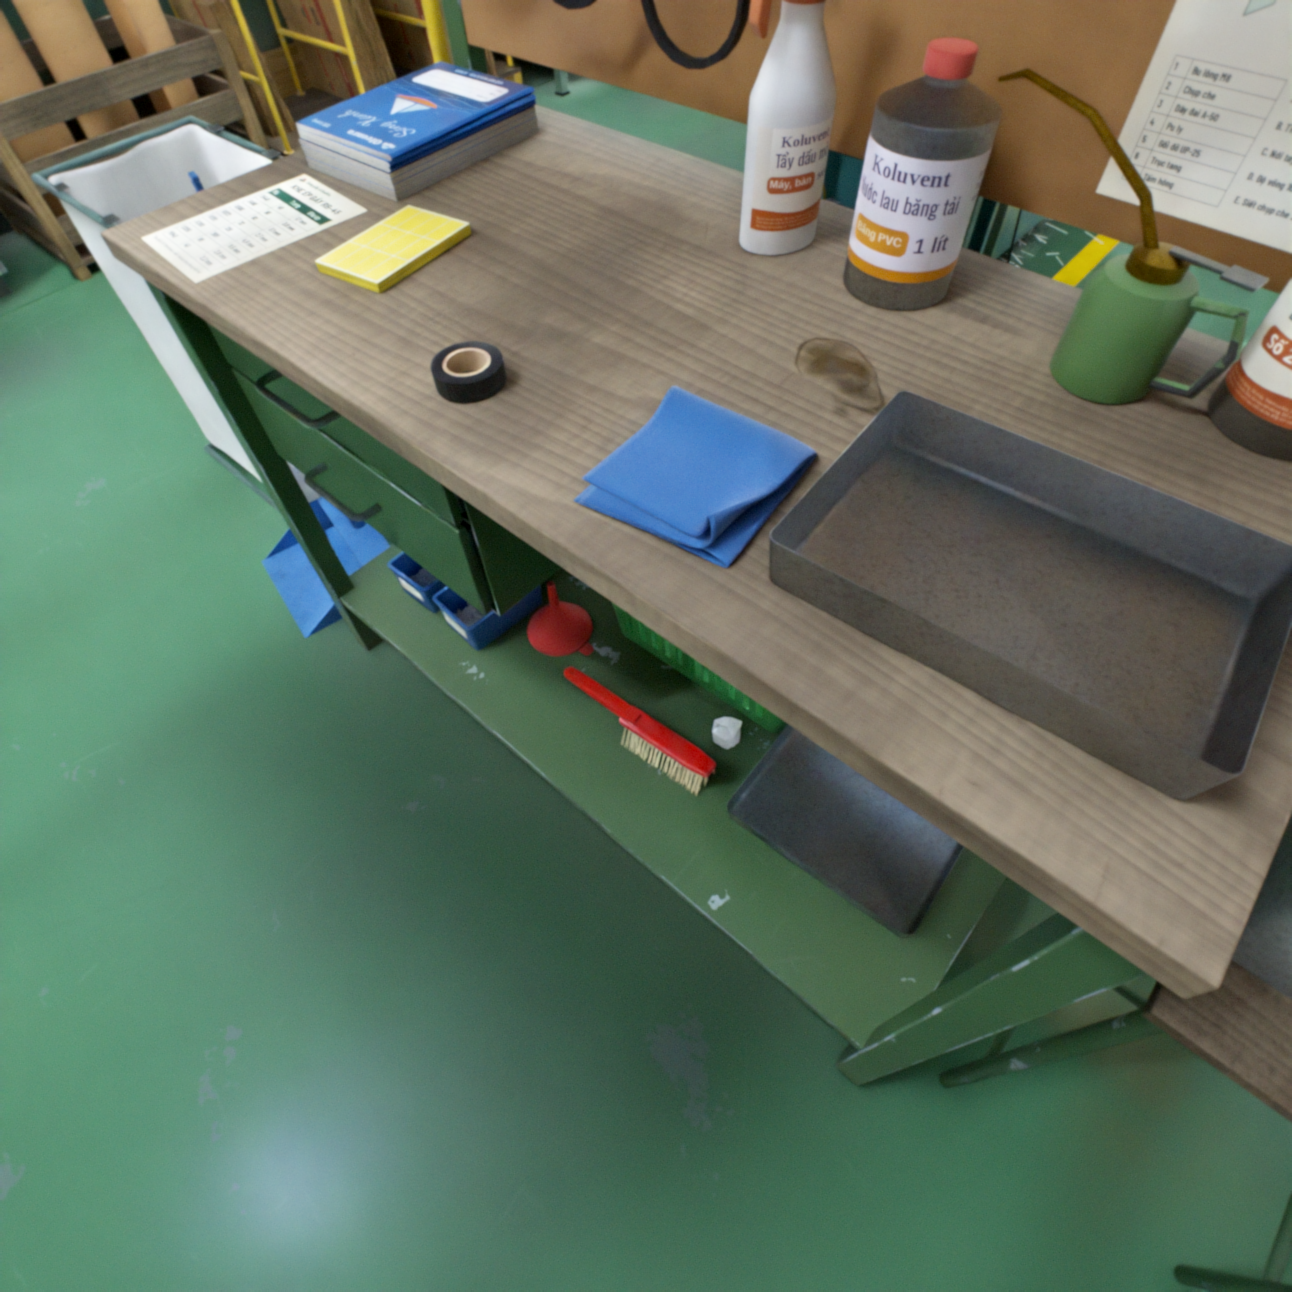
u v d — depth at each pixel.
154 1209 0.967
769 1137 0.998
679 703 1.201
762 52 0.728
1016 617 0.473
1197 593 0.480
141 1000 1.120
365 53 2.749
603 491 0.540
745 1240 0.934
